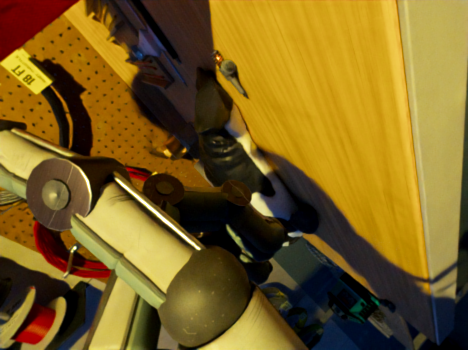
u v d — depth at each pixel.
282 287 1.462
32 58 0.520
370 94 0.128
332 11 0.110
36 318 0.684
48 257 0.684
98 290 0.898
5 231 0.673
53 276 0.803
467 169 0.213
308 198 0.355
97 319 0.063
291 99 0.192
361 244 0.322
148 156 0.779
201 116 0.238
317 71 0.146
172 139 0.667
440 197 0.171
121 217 0.056
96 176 0.056
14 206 0.661
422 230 0.190
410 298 0.329
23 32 0.118
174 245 0.057
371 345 2.740
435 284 0.250
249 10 0.153
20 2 0.106
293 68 0.162
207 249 0.059
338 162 0.208
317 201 0.332
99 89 0.653
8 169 0.058
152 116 0.740
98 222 0.055
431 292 0.264
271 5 0.136
